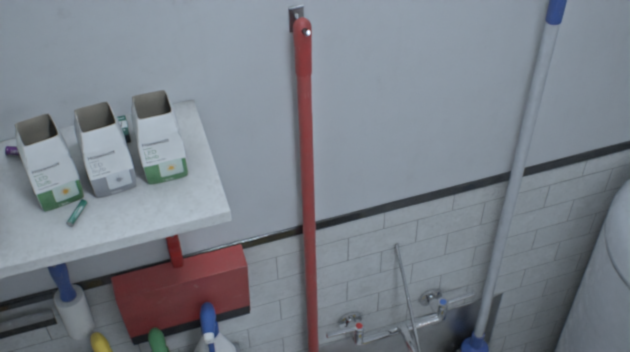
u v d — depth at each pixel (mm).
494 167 1672
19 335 1577
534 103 1483
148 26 1176
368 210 1633
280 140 1424
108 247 1116
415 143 1542
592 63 1538
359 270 1782
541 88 1458
